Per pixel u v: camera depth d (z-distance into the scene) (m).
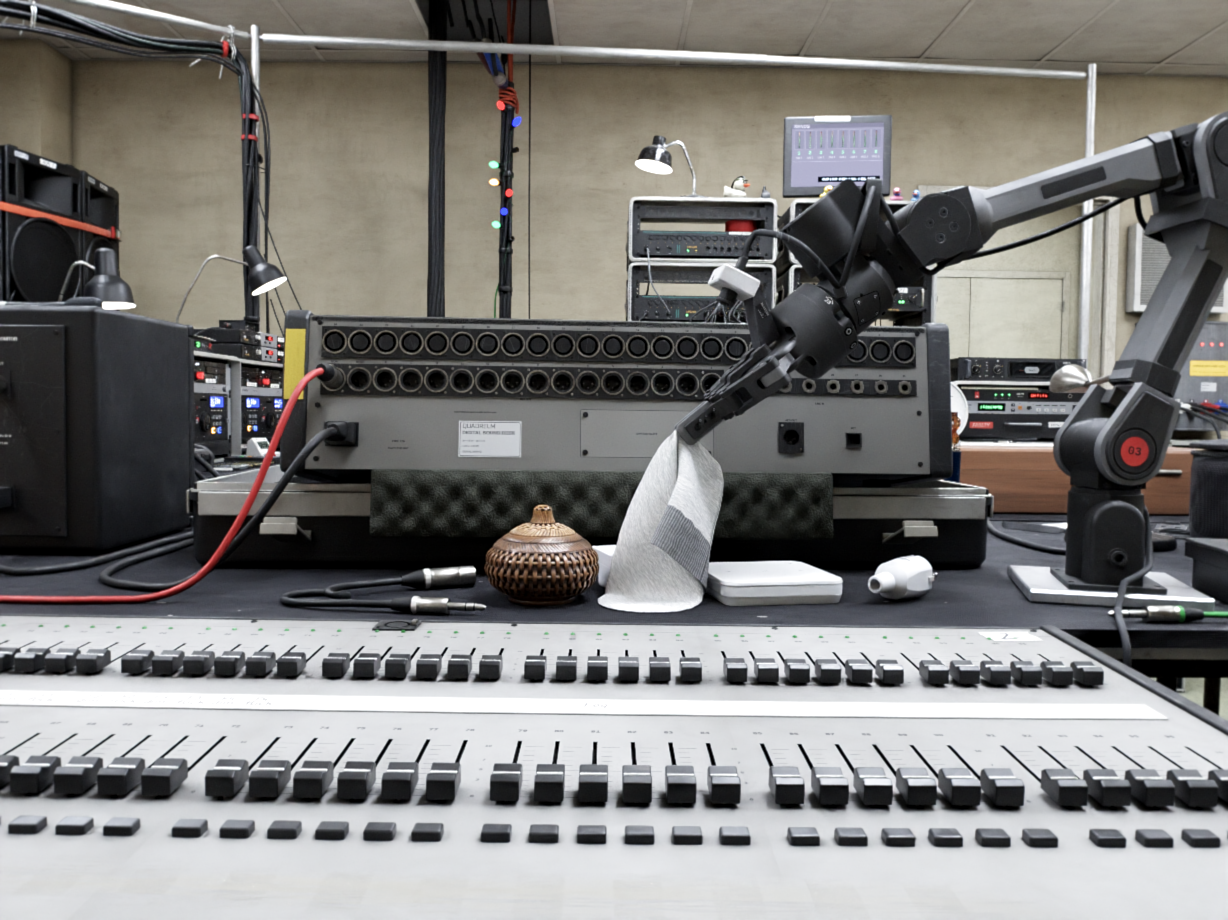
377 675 0.603
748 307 0.864
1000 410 3.555
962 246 0.846
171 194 5.054
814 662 0.647
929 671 0.593
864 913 0.337
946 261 0.891
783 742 0.499
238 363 2.896
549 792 0.419
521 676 0.606
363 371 0.964
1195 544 0.915
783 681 0.603
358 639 0.687
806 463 0.990
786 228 0.854
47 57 4.797
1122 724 0.531
